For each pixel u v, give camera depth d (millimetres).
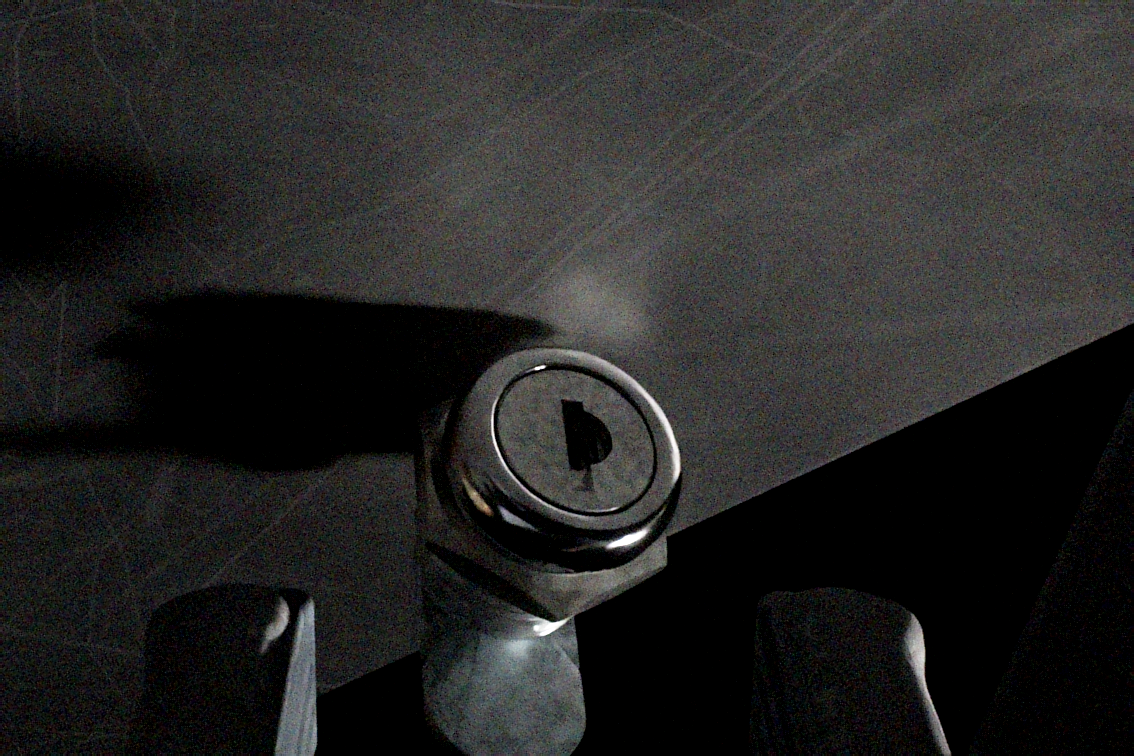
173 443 245
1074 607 60
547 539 219
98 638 277
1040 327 244
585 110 208
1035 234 230
